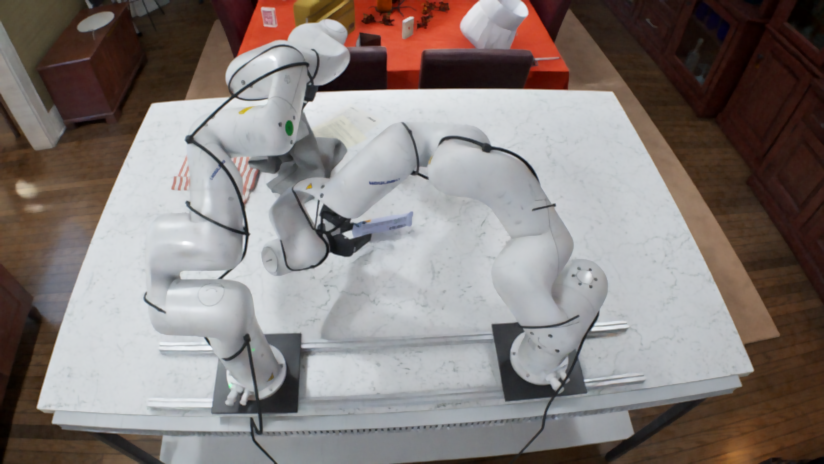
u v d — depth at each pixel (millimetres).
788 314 2151
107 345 1012
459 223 1274
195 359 1007
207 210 711
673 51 3342
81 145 2785
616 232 1272
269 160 1315
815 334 2076
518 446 1555
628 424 1601
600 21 3988
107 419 907
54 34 2727
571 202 1335
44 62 2512
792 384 1911
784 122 2500
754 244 2436
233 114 755
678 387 998
